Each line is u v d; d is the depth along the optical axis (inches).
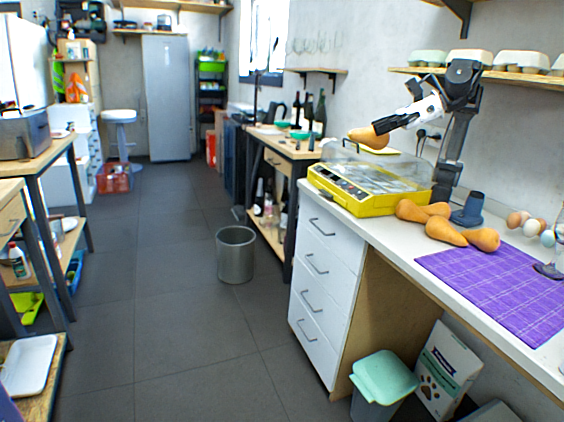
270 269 83.88
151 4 144.31
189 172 159.70
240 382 51.34
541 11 31.13
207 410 46.01
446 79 24.46
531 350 18.19
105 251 85.61
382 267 38.46
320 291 46.92
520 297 23.31
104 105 165.94
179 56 150.83
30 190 46.90
